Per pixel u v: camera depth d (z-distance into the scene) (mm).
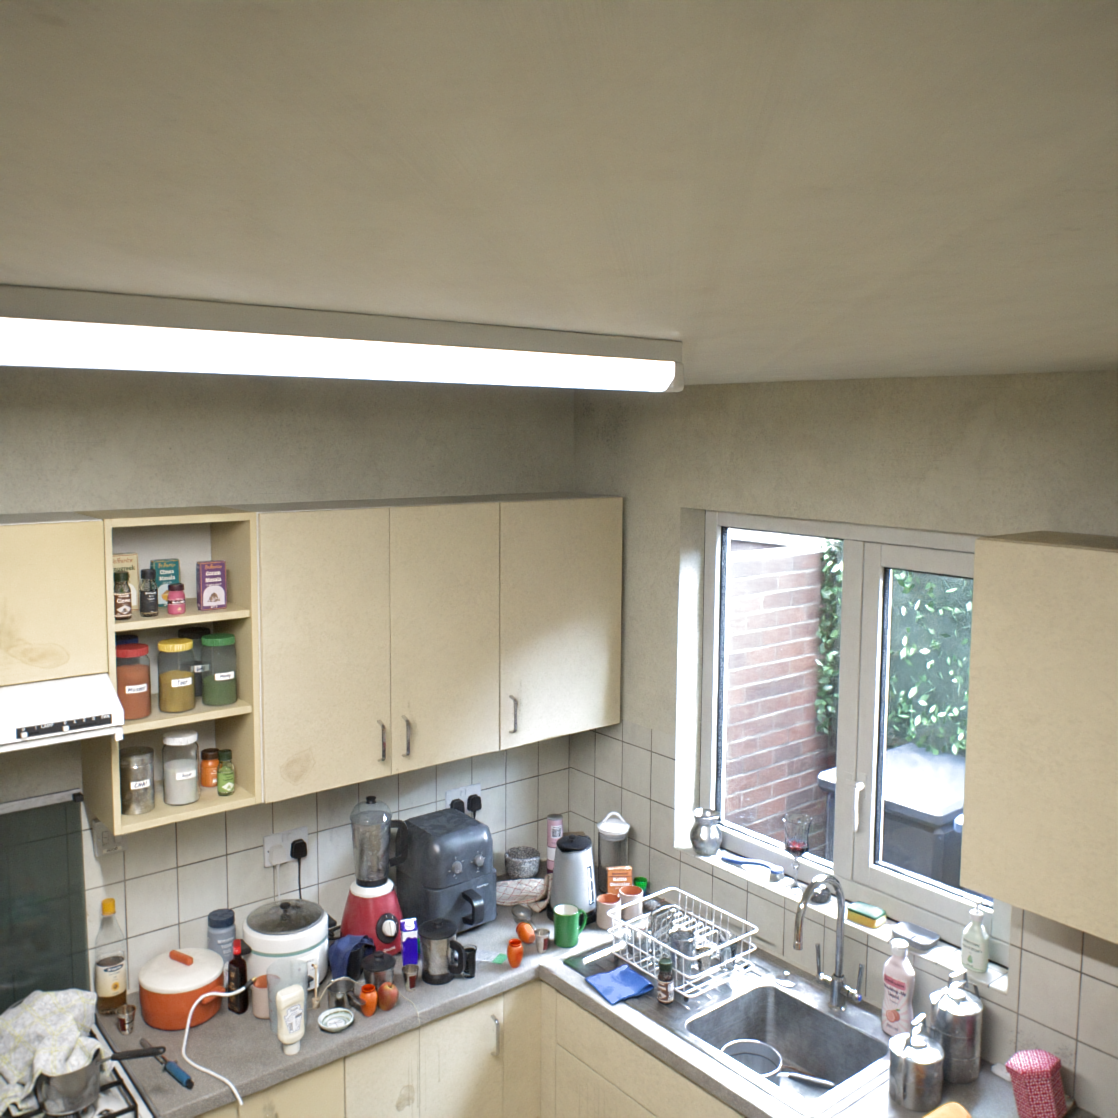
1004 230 765
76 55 420
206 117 505
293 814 3264
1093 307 1214
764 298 1179
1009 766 2272
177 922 3051
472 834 3322
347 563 2962
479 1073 3075
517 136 536
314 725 2934
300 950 2939
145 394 2882
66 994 2661
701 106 483
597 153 568
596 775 3871
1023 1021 2612
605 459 3742
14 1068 2532
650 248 864
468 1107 3058
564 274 1014
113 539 2851
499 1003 3104
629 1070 2896
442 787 3617
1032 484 2526
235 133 533
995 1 359
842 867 3170
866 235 794
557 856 3447
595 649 3590
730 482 3285
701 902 3289
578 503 3492
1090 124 500
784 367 2433
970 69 428
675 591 3500
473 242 844
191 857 3064
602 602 3594
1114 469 2374
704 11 373
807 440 3045
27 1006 2613
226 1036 2766
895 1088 2515
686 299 1197
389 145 555
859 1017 2886
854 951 3006
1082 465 2430
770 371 2601
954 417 2678
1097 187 627
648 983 3024
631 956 3228
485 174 617
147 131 530
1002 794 2288
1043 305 1204
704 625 3568
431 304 1269
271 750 2856
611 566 3608
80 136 539
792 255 889
